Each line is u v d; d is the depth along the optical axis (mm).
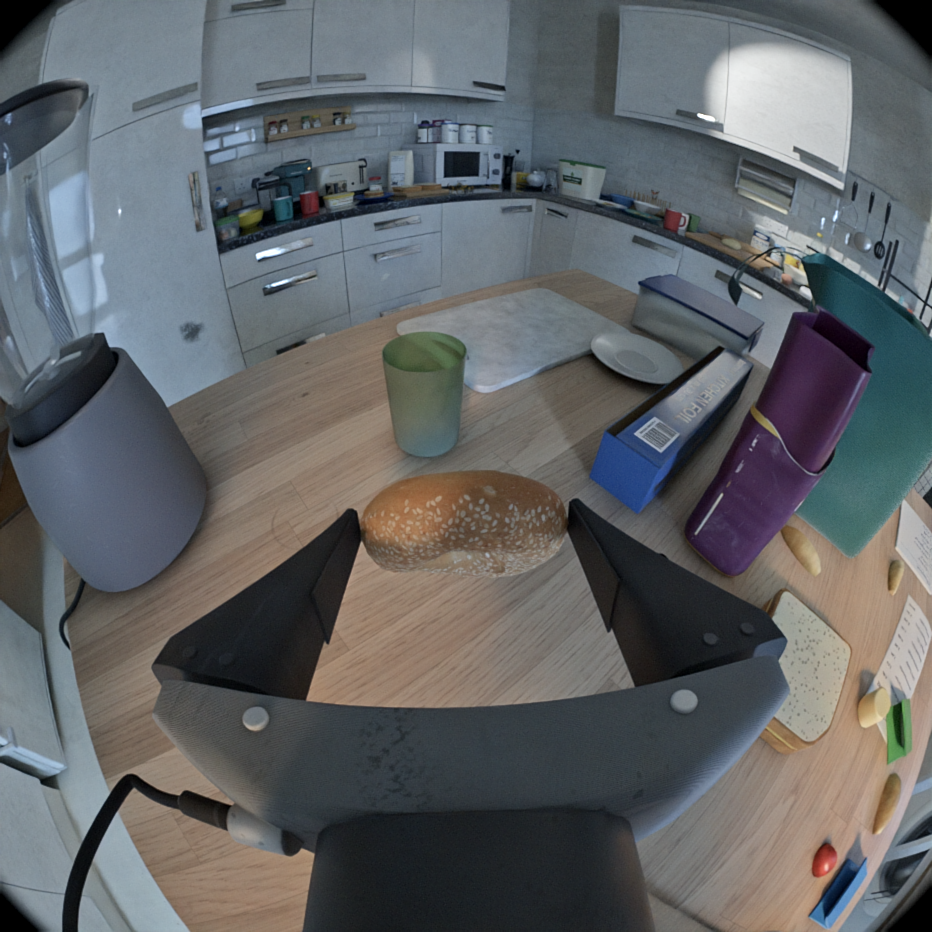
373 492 348
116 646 220
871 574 275
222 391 452
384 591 283
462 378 462
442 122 1616
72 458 177
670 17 768
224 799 162
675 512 340
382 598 279
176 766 169
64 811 424
